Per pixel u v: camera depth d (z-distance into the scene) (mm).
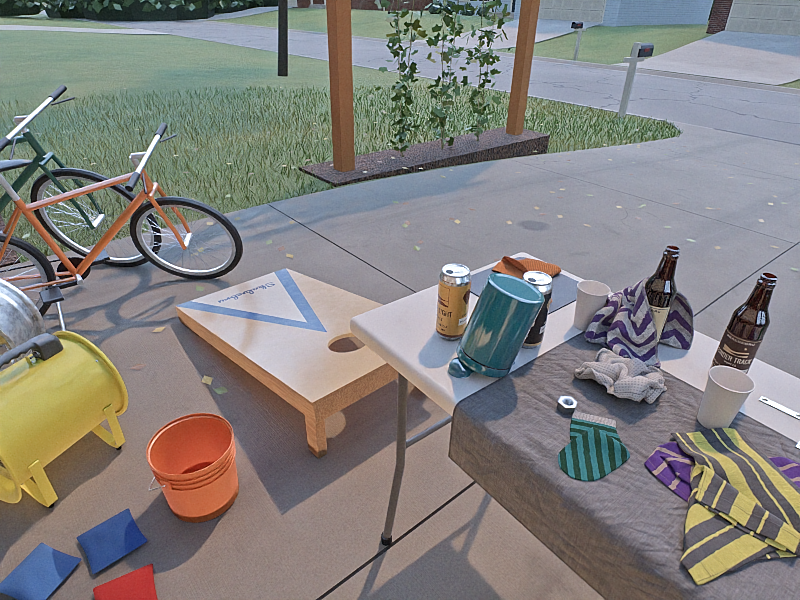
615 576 722
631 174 5323
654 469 790
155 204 2376
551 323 1155
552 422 884
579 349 1070
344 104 4333
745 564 655
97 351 1630
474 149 5380
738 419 897
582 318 1115
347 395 1647
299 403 1638
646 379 891
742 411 916
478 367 950
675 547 683
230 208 3772
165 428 1549
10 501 1482
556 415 899
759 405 930
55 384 1521
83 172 2447
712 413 856
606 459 810
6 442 1380
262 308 2288
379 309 1193
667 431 869
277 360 1826
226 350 2041
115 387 1670
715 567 651
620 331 1053
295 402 1662
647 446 839
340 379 1664
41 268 2240
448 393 948
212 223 3491
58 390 1519
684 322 1071
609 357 1008
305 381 1675
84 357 1615
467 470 951
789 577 647
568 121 8629
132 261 2898
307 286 2487
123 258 2907
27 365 1533
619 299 1115
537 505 815
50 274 2269
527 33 5427
